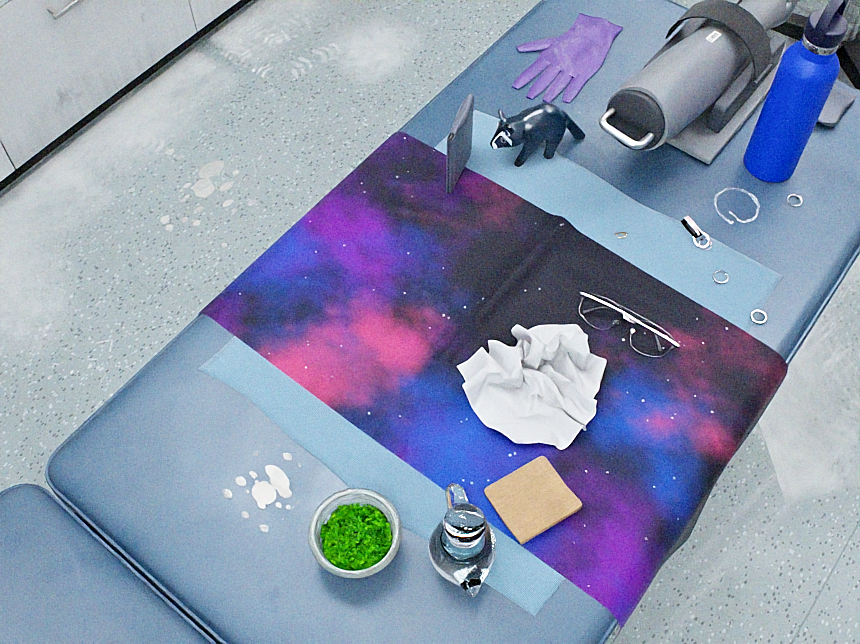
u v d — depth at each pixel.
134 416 1.122
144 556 1.032
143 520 1.051
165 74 2.486
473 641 0.974
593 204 1.289
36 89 2.124
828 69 1.144
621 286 1.215
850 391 1.948
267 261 1.245
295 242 1.261
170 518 1.052
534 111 1.282
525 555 1.023
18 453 1.888
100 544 1.040
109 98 2.407
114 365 1.999
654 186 1.307
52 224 2.212
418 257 1.243
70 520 1.050
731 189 1.300
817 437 1.891
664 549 1.040
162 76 2.482
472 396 1.110
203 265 2.141
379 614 0.990
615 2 1.526
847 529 1.784
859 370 1.975
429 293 1.211
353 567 0.988
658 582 1.734
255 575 1.015
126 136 2.364
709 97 1.274
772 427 1.905
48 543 1.018
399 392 1.132
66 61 2.152
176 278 2.122
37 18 2.023
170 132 2.370
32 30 2.029
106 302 2.088
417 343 1.171
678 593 1.722
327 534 1.006
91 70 2.229
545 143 1.352
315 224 1.278
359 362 1.156
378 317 1.192
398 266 1.235
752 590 1.723
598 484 1.066
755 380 1.141
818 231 1.264
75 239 2.186
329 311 1.198
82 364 2.001
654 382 1.137
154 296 2.096
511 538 1.033
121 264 2.145
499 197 1.297
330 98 2.428
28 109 2.135
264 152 2.328
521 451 1.090
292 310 1.199
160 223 2.209
